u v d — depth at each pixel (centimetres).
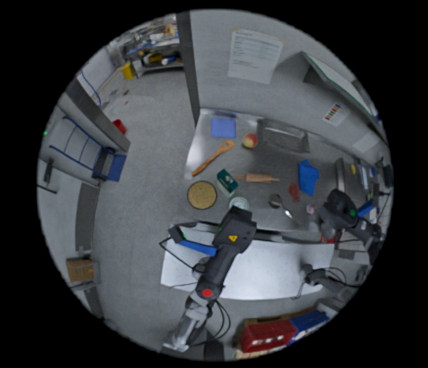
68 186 95.3
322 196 69.5
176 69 225.8
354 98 19.2
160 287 130.5
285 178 72.1
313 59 23.3
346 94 19.9
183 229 63.6
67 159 92.9
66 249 79.2
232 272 58.3
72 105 60.1
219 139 77.7
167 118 186.6
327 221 30.7
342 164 66.7
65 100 47.2
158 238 146.5
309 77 36.6
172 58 193.6
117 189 160.4
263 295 54.3
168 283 56.3
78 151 110.3
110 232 145.9
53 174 67.2
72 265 82.2
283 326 84.6
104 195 158.1
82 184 121.0
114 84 229.7
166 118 186.7
